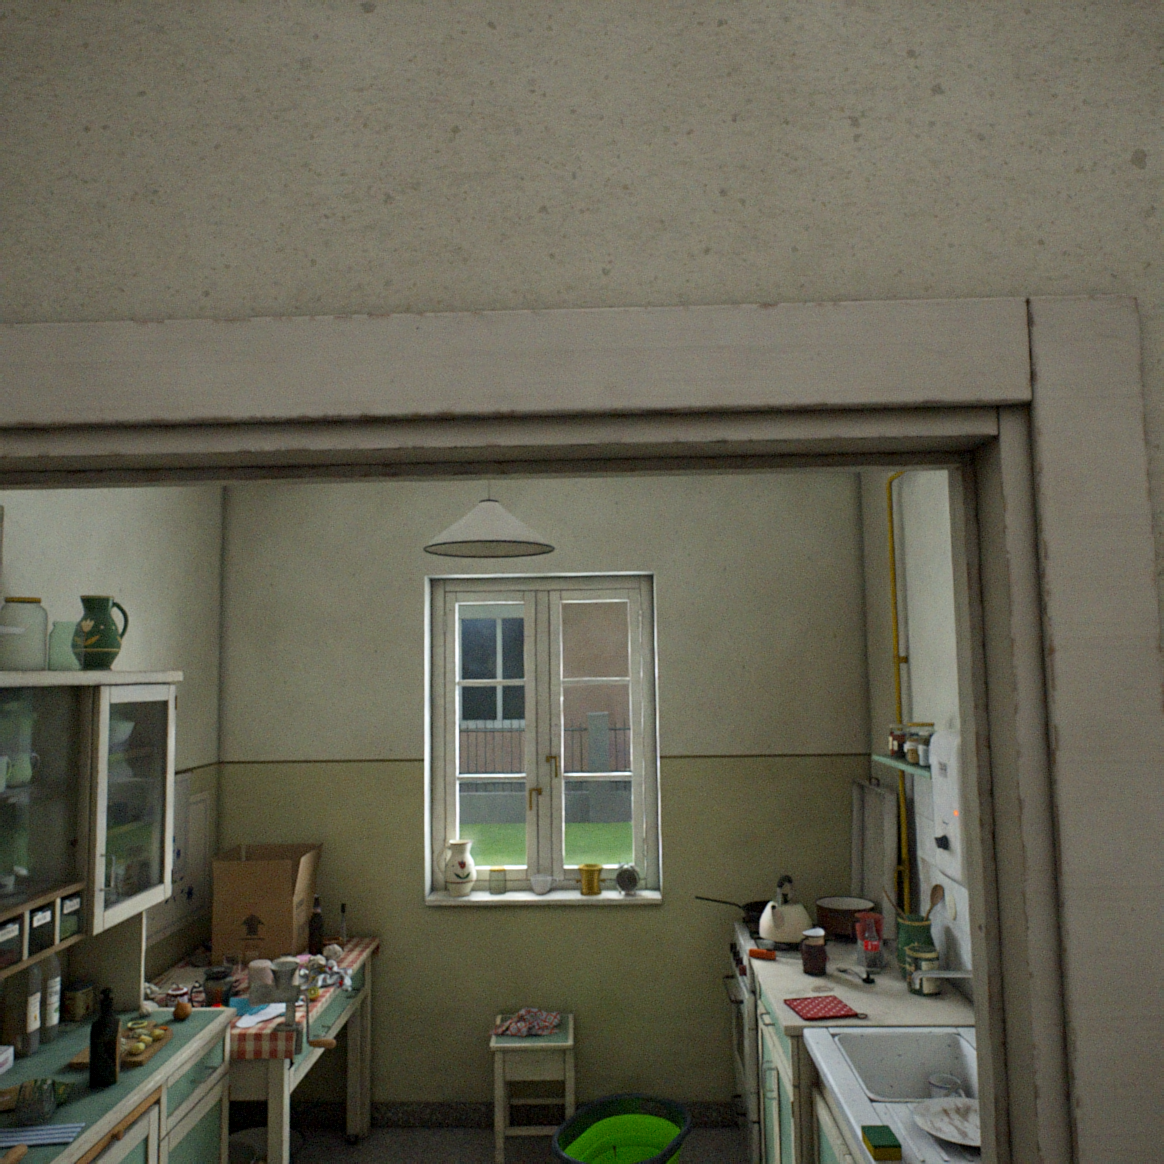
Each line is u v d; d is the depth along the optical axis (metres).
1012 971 0.750
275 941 3.773
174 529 3.883
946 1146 2.130
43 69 0.808
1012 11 0.785
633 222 0.780
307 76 0.800
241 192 0.793
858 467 0.814
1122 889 0.710
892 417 0.760
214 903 3.784
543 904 4.141
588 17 0.797
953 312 0.753
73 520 3.157
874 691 4.113
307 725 4.274
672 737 4.218
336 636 4.305
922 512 3.432
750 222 0.777
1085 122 0.775
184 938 3.905
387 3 0.803
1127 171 0.770
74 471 0.832
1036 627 0.742
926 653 3.416
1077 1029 0.702
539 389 0.758
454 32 0.799
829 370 0.752
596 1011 4.126
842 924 3.729
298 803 4.245
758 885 4.151
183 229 0.791
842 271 0.771
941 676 3.263
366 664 4.289
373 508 4.351
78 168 0.799
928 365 0.749
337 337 0.767
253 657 4.308
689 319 0.759
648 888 4.303
